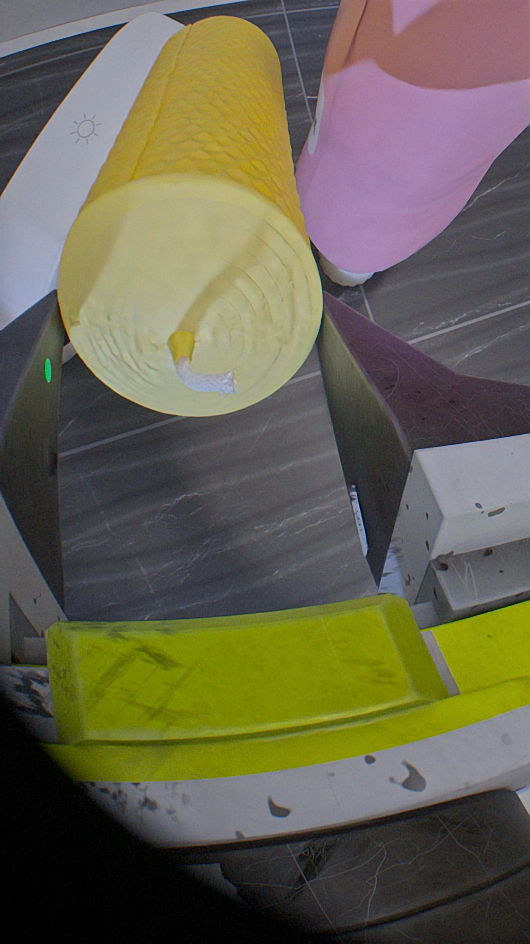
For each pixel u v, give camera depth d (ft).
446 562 0.246
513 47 0.458
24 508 0.180
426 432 0.276
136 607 0.740
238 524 0.890
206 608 0.806
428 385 0.317
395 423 0.274
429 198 0.709
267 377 0.382
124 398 0.858
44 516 0.210
